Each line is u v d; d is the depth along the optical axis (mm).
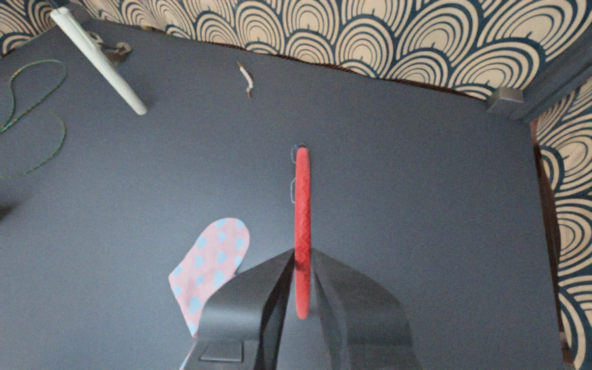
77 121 440
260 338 63
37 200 357
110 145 408
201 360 58
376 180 357
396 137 397
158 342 261
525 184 346
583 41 308
